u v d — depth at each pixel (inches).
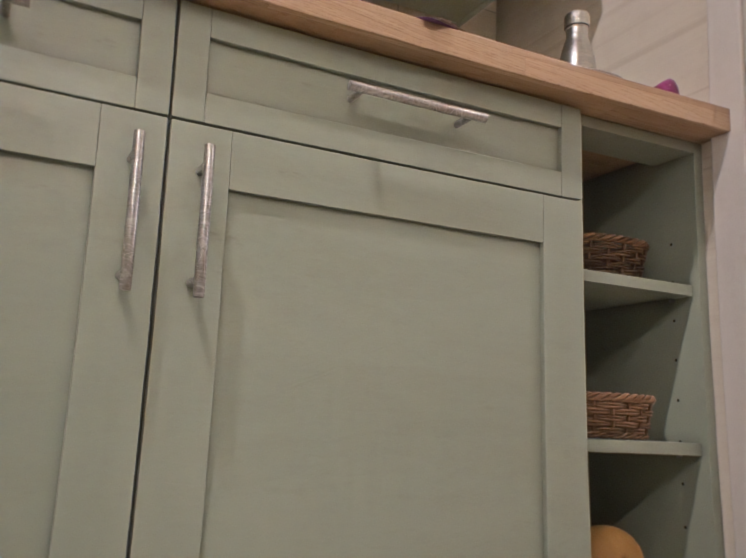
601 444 43.02
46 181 31.03
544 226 42.00
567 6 63.81
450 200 39.45
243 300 33.93
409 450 36.50
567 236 42.63
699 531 45.96
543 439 39.97
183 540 30.96
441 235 39.24
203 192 31.81
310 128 36.43
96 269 31.04
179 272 32.52
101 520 29.73
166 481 31.00
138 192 30.58
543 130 43.45
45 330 30.15
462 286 39.34
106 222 31.50
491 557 37.61
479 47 39.80
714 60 49.44
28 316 29.97
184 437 31.57
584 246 47.14
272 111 35.66
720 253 47.19
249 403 33.34
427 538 36.21
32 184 30.78
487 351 39.41
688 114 46.19
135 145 30.83
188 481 31.38
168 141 33.51
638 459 50.48
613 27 58.64
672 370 48.88
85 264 30.89
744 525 43.87
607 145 48.59
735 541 44.26
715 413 46.76
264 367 33.89
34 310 30.09
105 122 32.13
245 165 34.64
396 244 37.94
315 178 36.13
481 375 39.01
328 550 33.94
